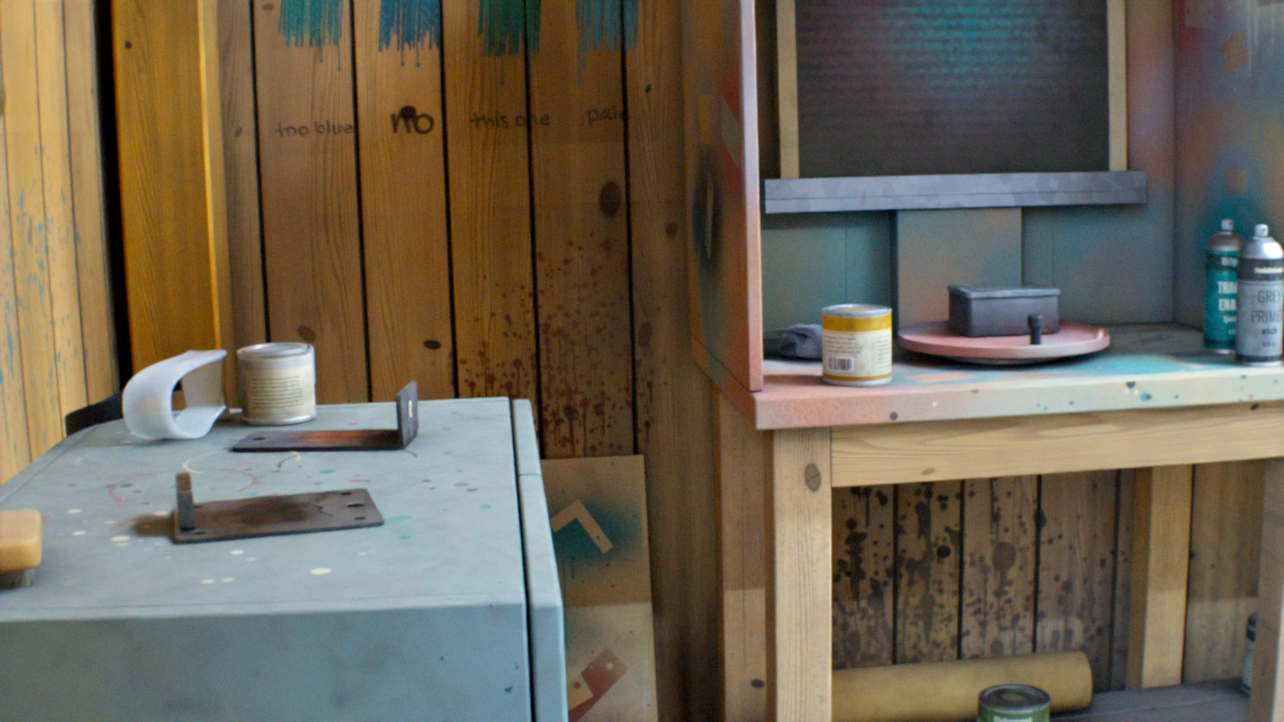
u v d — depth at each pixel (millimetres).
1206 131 2254
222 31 2340
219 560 1004
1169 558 2494
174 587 943
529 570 979
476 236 2424
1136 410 1969
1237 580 2638
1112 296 2400
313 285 2410
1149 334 2287
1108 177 2307
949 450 1952
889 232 2351
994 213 2311
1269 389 1930
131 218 2231
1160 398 1917
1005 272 2326
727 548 2417
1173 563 2496
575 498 2477
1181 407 1974
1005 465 1962
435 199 2409
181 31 2198
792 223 2335
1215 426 1983
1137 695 2489
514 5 2375
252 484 1222
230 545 1041
